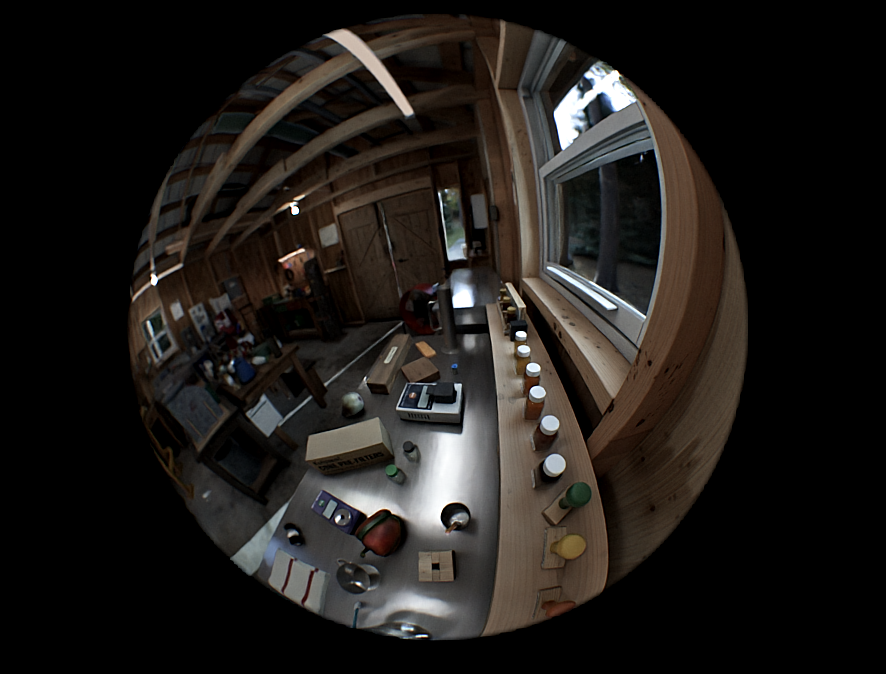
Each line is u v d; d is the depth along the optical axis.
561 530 0.108
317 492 0.293
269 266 3.196
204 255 1.644
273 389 1.814
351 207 2.412
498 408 0.310
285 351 1.311
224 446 0.684
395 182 2.233
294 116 1.090
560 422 0.252
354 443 0.345
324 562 0.145
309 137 0.846
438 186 2.124
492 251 1.763
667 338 0.091
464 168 2.011
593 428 0.300
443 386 0.470
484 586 0.118
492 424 0.435
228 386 0.913
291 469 1.022
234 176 1.257
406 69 0.561
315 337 3.037
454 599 0.100
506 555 0.108
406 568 0.162
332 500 0.262
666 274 0.086
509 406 0.308
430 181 2.103
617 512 0.135
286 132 0.646
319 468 0.320
